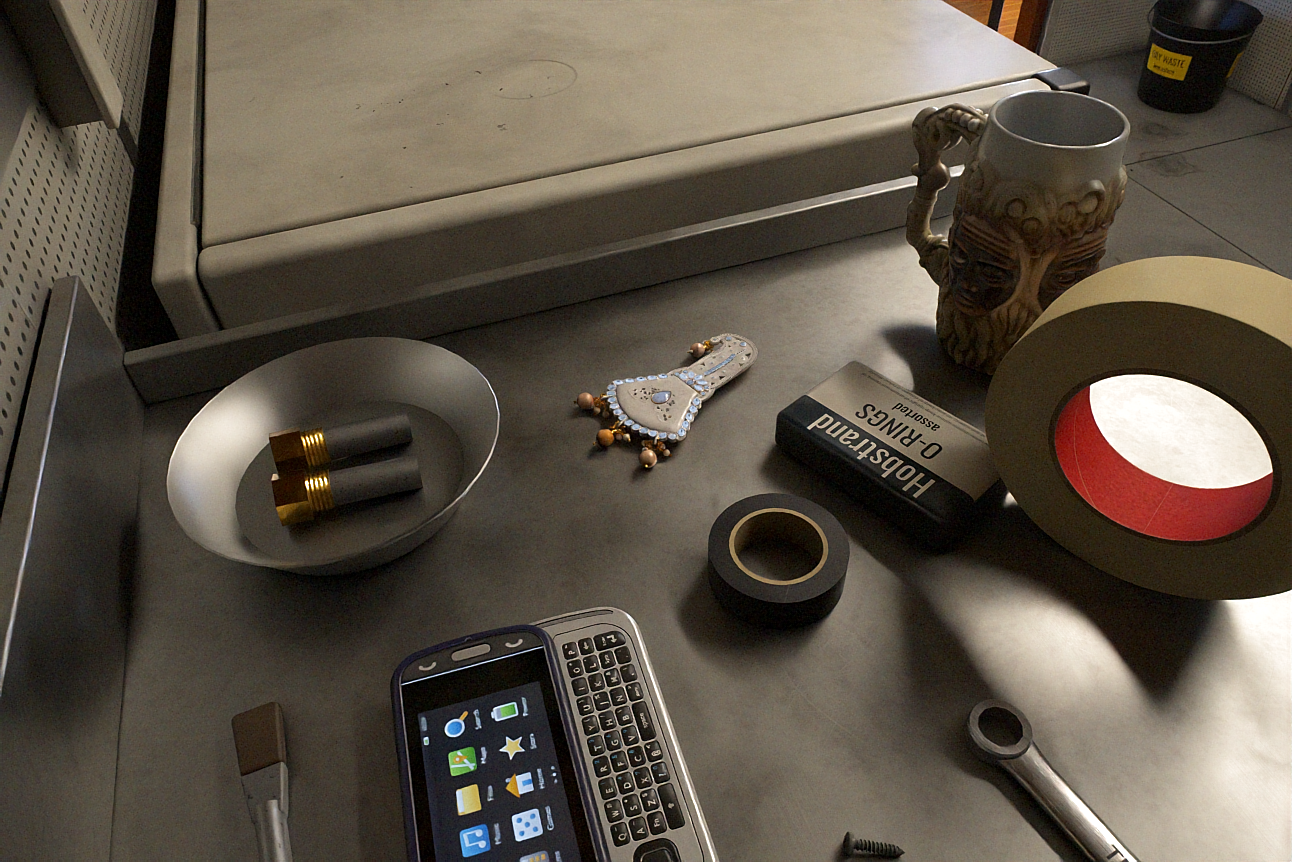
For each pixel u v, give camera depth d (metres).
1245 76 2.691
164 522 0.436
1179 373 0.320
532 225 0.575
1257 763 0.329
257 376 0.458
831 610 0.384
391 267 0.561
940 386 0.483
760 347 0.513
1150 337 0.319
